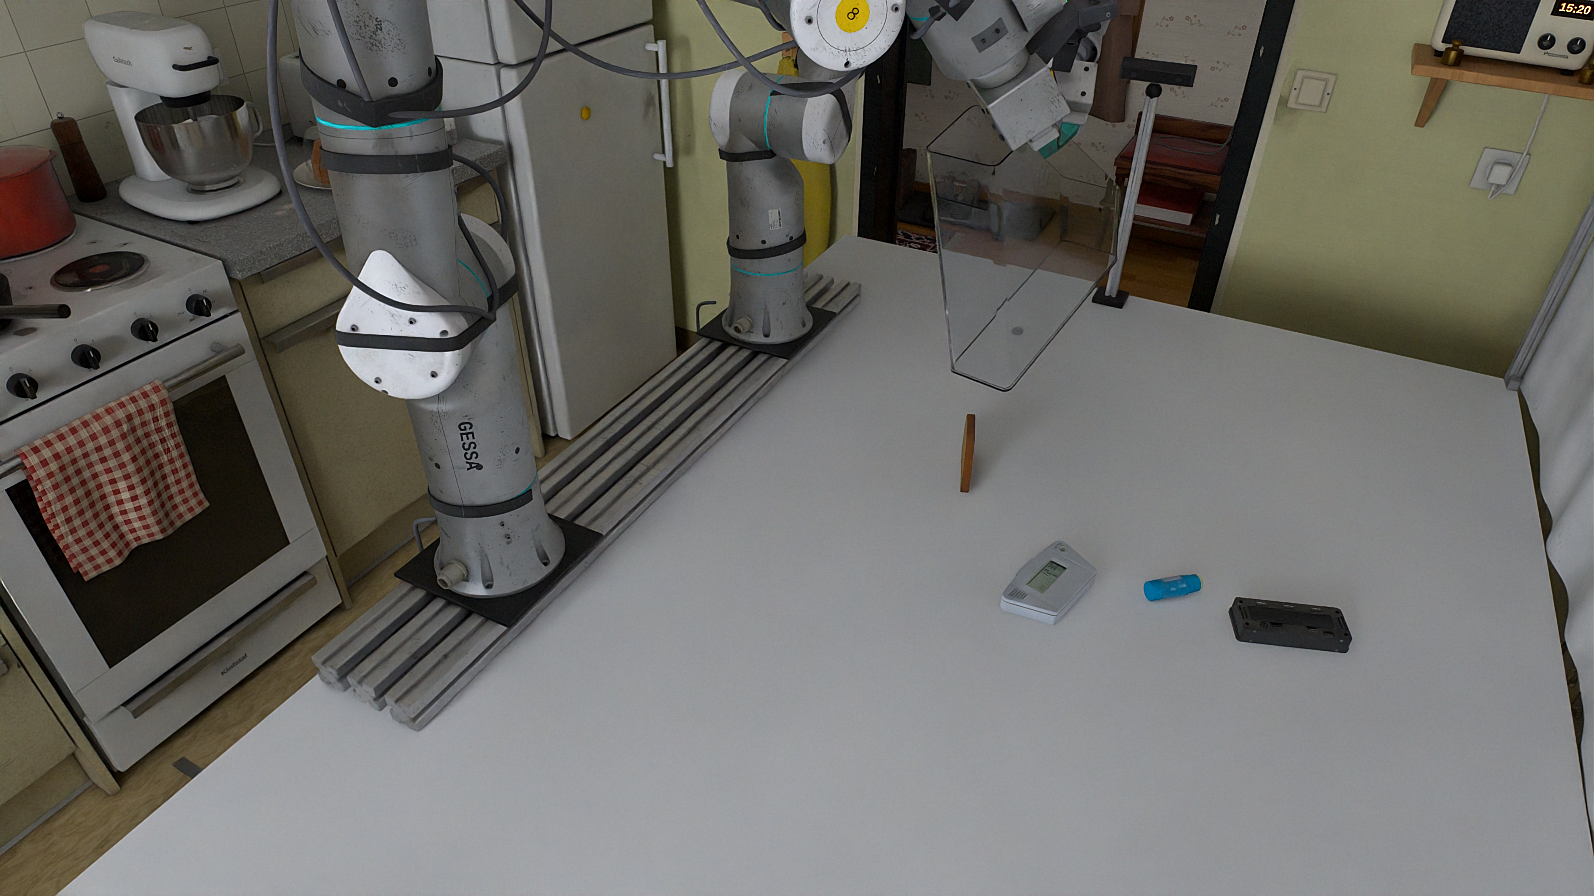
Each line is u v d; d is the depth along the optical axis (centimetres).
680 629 117.2
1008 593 119.5
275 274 183.1
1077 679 111.2
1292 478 142.6
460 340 89.9
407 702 102.7
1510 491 140.3
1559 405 146.6
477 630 112.2
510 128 228.0
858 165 263.4
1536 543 130.8
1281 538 131.5
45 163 174.3
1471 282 205.9
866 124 254.8
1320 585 124.0
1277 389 162.9
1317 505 137.5
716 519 134.1
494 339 102.4
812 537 131.2
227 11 218.9
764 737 104.4
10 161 170.2
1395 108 196.5
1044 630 117.4
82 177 194.7
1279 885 90.5
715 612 119.6
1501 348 209.5
